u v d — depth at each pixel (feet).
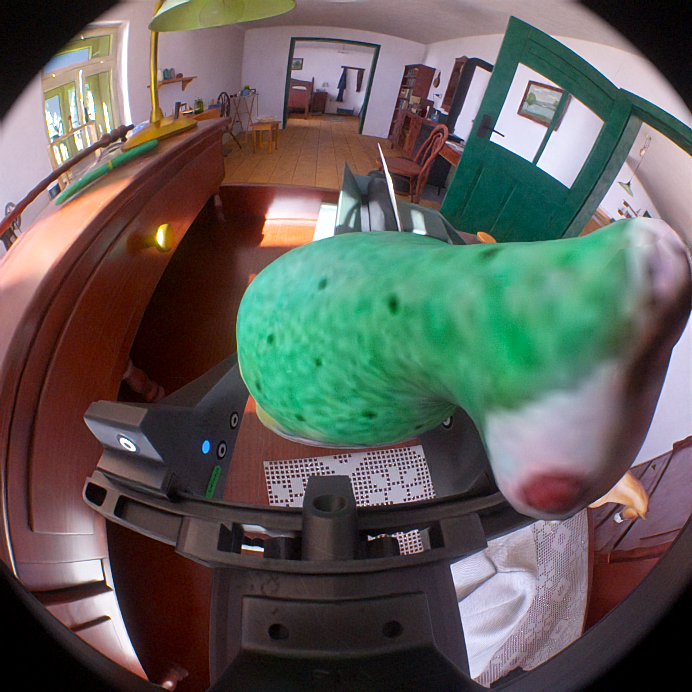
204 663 0.245
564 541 0.646
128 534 0.485
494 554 0.608
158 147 0.543
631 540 0.556
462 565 0.549
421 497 0.764
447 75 6.262
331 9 3.328
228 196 1.255
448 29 3.576
